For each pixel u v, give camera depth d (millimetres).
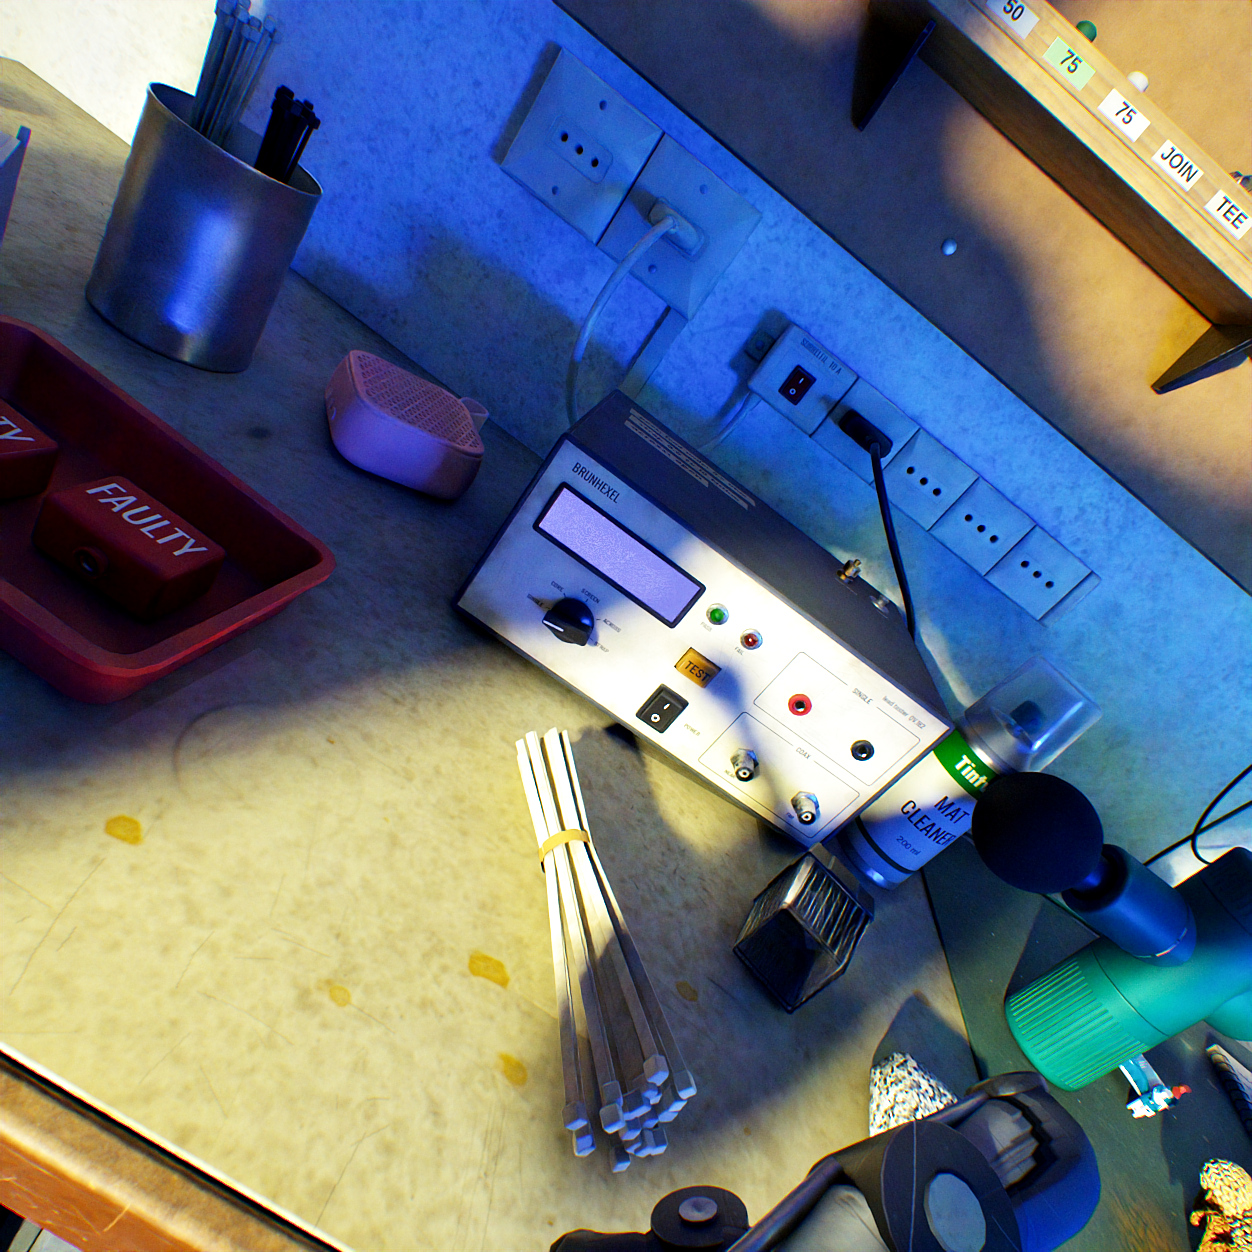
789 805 384
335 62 536
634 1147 202
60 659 204
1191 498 544
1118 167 416
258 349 452
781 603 340
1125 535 578
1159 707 627
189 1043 171
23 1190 149
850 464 557
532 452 618
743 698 362
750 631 345
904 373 558
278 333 487
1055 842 325
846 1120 278
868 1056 313
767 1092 265
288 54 539
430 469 424
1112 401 527
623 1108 197
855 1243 60
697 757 379
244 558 296
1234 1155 444
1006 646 627
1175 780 650
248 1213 155
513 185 549
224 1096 167
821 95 484
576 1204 197
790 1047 289
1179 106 458
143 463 291
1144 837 677
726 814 386
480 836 272
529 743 301
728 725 369
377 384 420
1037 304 511
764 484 606
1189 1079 486
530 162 515
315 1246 158
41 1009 159
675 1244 85
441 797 275
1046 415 537
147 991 173
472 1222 179
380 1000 205
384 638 323
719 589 341
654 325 572
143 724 223
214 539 295
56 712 209
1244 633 593
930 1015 363
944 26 412
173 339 378
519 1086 211
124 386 342
